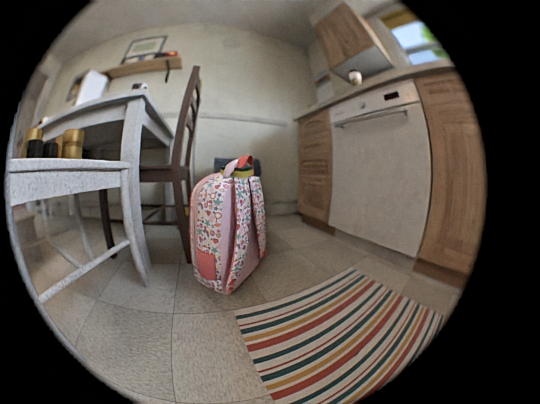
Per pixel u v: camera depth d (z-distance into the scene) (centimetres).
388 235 44.0
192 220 43.7
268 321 30.8
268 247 81.1
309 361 14.9
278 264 63.2
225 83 125.8
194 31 105.1
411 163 33.7
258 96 136.8
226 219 40.2
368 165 56.6
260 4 77.0
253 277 54.0
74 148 18.8
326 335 21.7
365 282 38.3
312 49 139.0
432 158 23.4
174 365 13.0
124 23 54.1
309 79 154.0
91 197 95.1
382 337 11.7
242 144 136.8
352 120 57.4
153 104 51.9
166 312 30.5
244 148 137.7
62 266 23.0
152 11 58.0
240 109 133.0
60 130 27.7
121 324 18.7
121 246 32.3
